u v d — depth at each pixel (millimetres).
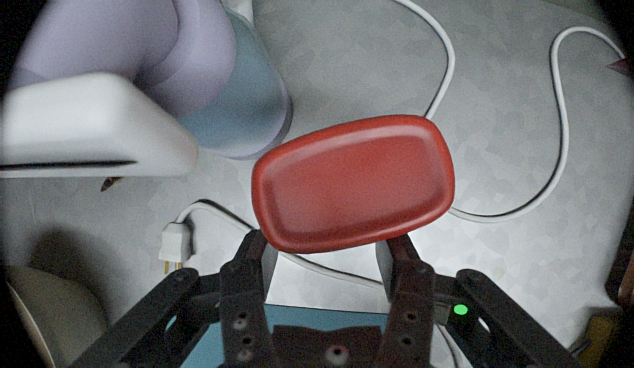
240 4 235
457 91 266
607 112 259
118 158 62
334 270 270
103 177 281
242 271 103
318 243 105
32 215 285
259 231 132
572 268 260
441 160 103
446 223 266
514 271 262
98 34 73
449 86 266
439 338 265
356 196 106
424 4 268
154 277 277
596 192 259
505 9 264
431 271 102
